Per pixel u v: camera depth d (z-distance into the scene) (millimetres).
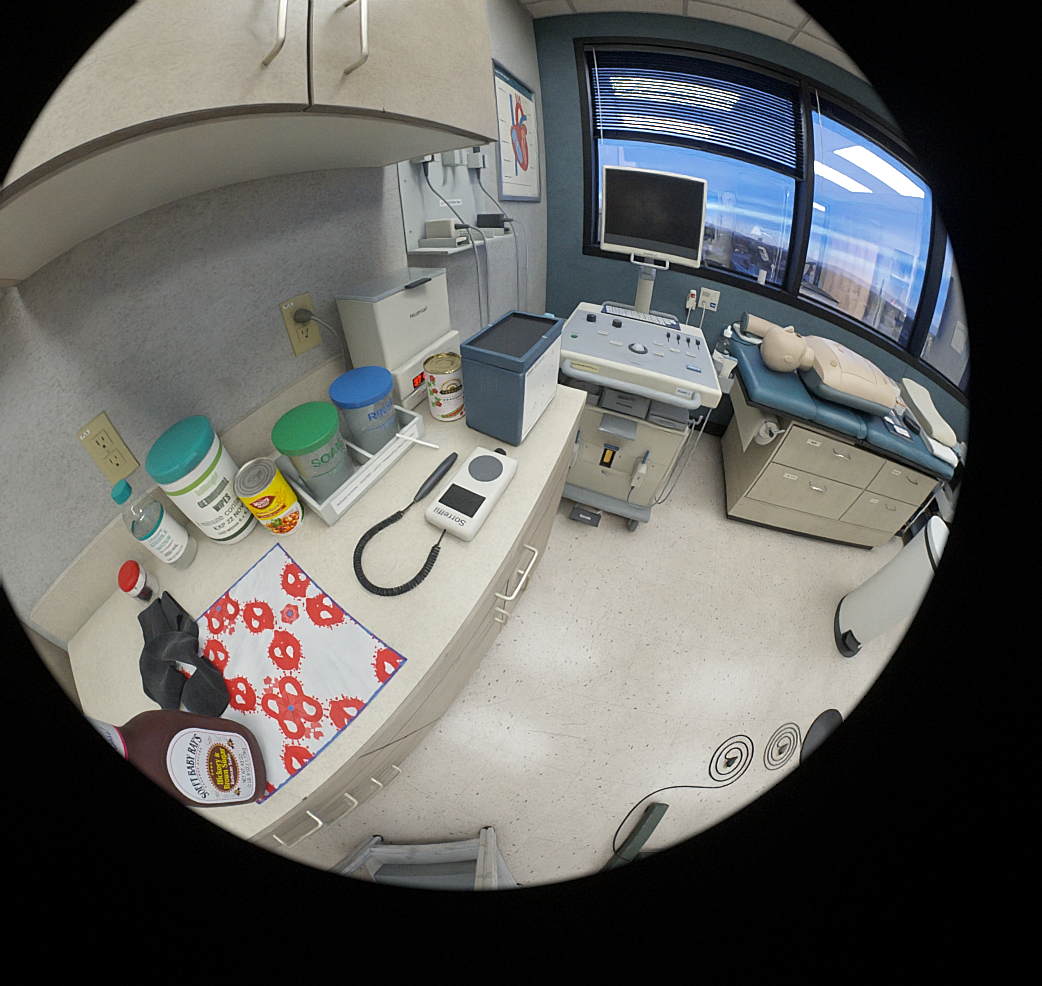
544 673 720
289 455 348
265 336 479
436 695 337
